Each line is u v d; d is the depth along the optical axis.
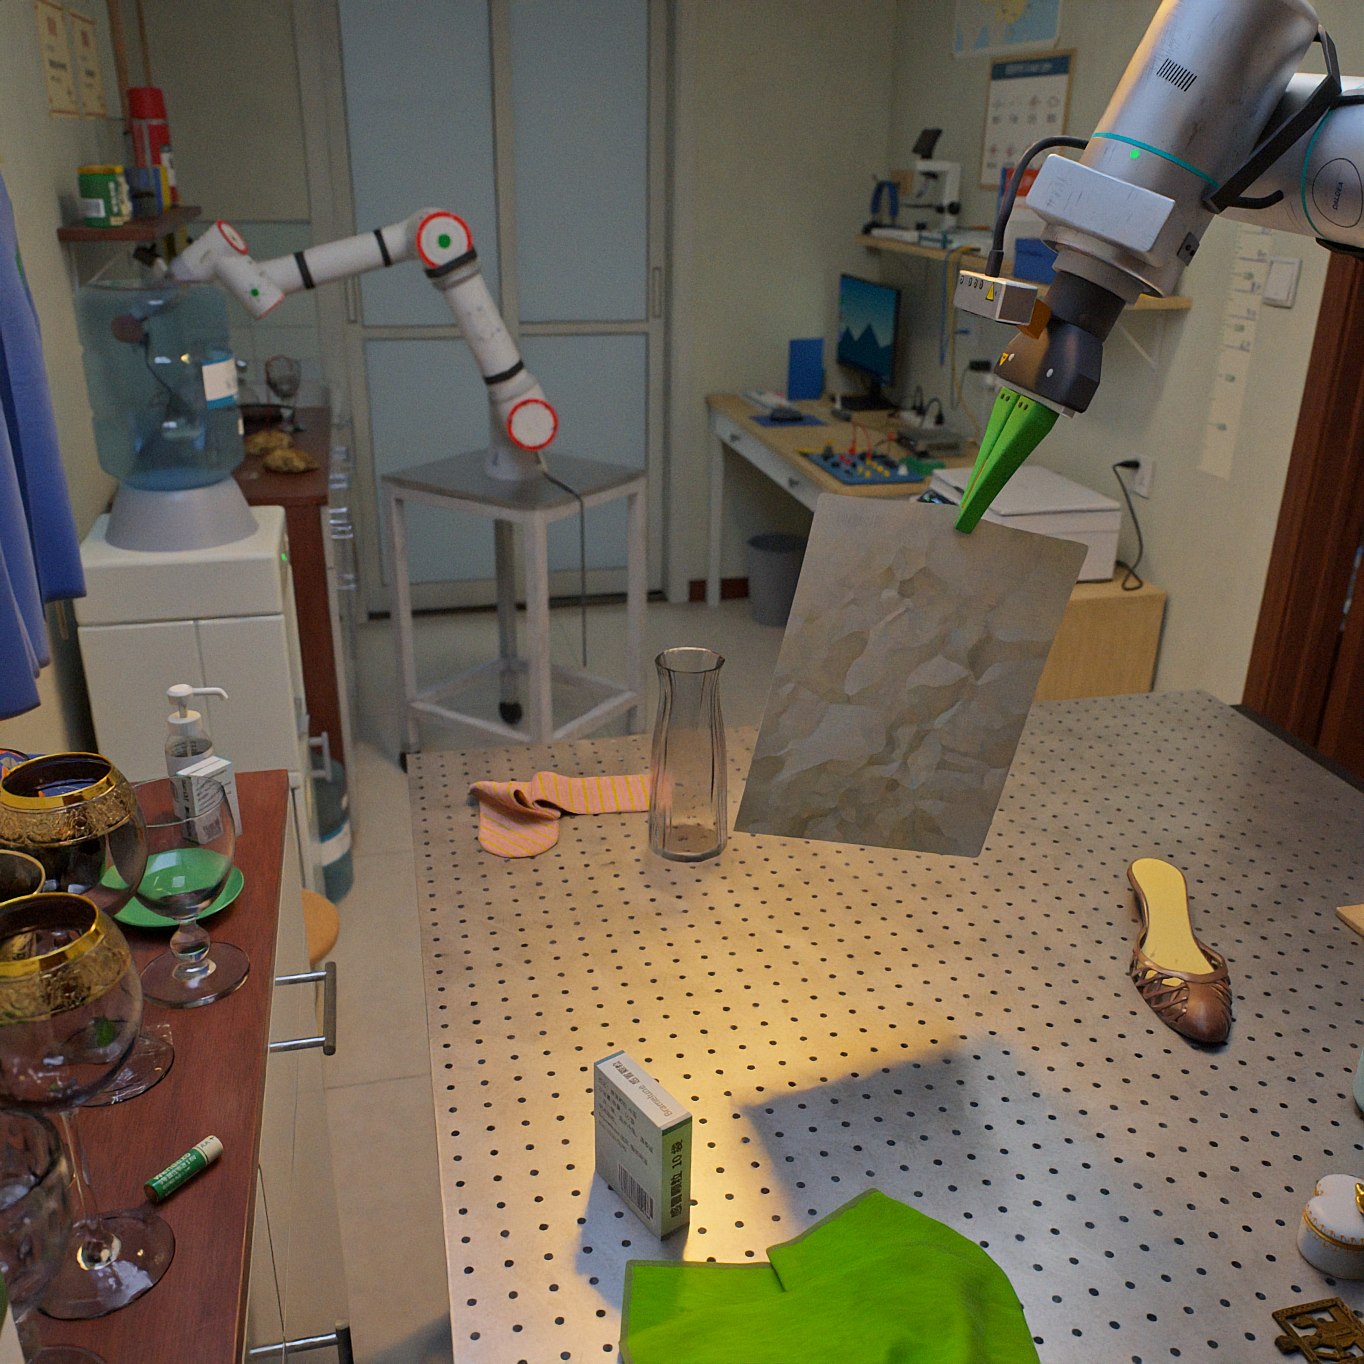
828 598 0.964
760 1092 0.980
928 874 1.277
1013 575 0.980
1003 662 1.010
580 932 1.174
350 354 4.141
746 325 4.341
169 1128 0.854
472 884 1.246
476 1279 0.815
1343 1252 0.818
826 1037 1.041
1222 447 2.686
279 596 2.137
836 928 1.187
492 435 3.043
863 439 3.757
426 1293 1.854
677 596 4.643
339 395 3.837
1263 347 2.542
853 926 1.190
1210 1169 0.913
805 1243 0.843
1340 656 2.581
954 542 0.963
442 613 4.505
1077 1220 0.868
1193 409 2.772
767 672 4.055
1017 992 1.101
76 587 1.771
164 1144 0.840
